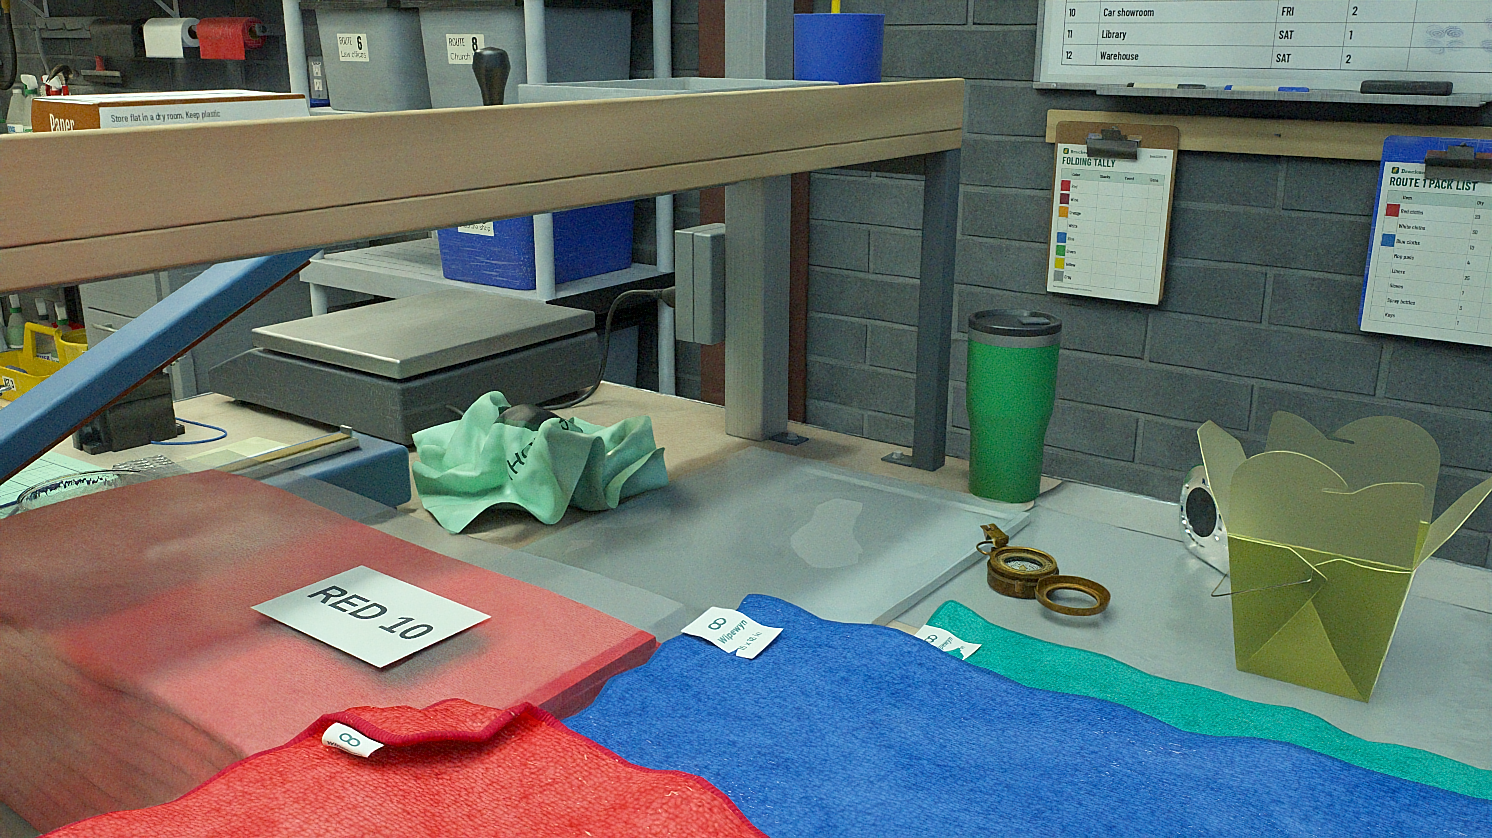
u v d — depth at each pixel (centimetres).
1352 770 50.3
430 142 69.6
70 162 54.4
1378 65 206.4
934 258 120.9
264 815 38.5
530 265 277.4
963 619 85.0
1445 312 207.4
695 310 133.7
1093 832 46.8
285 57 377.0
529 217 273.8
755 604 65.1
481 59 94.1
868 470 127.0
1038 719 54.7
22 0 443.5
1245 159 223.6
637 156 83.3
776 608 64.4
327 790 39.5
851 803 49.0
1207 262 231.7
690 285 133.3
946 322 123.0
